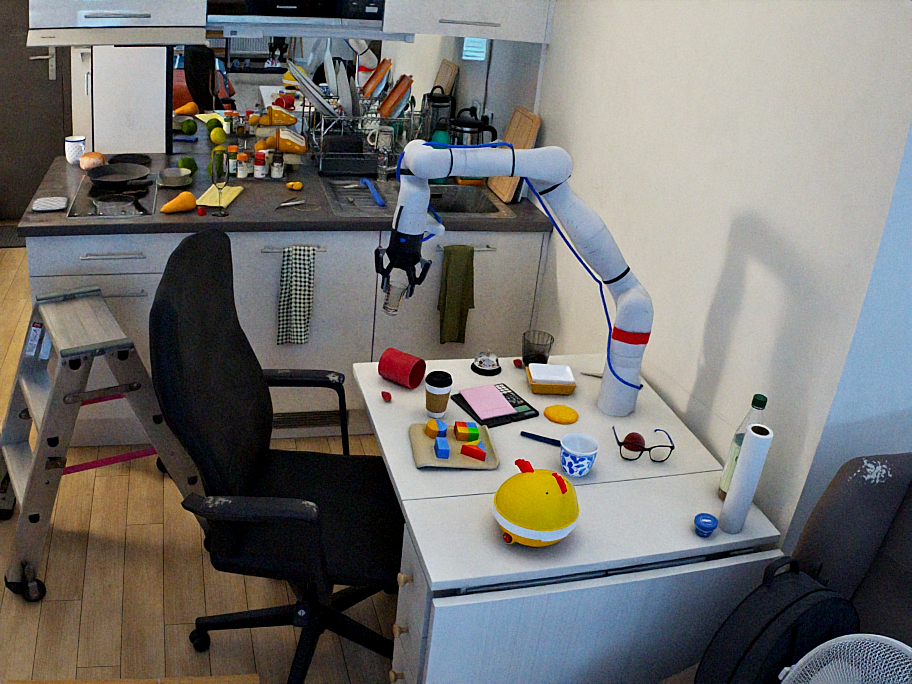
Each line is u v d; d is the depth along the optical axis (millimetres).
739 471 1783
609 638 1794
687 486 1993
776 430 1927
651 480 2003
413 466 1963
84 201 2863
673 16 2270
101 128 3368
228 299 2138
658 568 1786
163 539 2715
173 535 2740
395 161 3609
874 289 1630
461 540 1744
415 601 1764
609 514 1870
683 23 2224
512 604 1661
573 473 1979
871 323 1669
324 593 1939
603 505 1898
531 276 3237
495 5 2977
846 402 1750
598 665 1828
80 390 2239
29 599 2347
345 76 3274
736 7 1984
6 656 2158
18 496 2354
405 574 1843
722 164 2099
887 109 1531
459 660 1698
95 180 2970
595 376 2449
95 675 2163
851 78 1621
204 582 2564
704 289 2209
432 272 3121
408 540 1803
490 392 2273
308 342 3113
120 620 2364
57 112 4935
